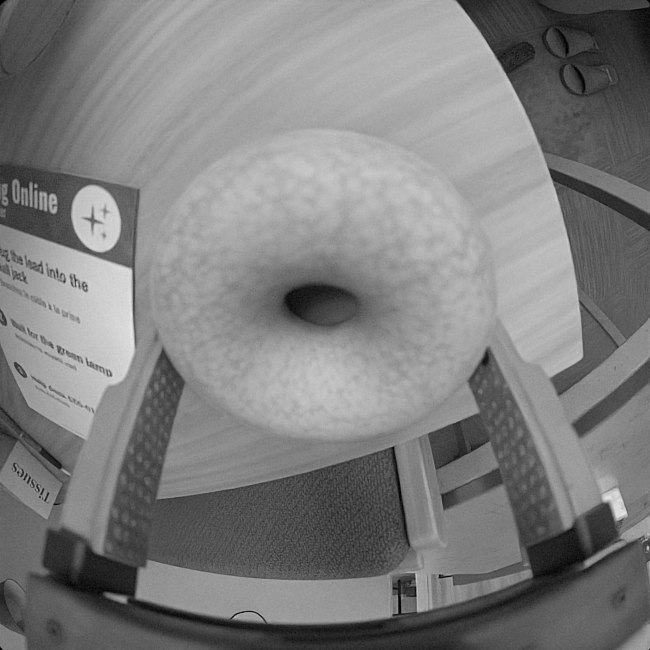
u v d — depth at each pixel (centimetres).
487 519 24.2
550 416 6.1
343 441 9.2
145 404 7.1
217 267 5.8
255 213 5.2
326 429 8.7
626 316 93.6
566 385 118.8
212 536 25.4
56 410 17.7
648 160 54.8
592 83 43.5
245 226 5.3
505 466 6.8
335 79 6.7
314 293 10.8
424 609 191.4
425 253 5.5
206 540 25.5
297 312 11.3
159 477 7.2
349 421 8.5
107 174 8.2
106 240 9.6
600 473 20.2
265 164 5.0
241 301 6.6
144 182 8.5
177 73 6.4
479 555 36.0
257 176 5.0
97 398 15.6
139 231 9.6
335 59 6.3
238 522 24.7
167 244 5.9
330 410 8.4
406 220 5.2
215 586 79.7
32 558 36.5
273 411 8.4
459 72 6.2
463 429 87.0
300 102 7.1
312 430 8.7
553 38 40.9
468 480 22.1
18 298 11.4
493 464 21.1
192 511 28.5
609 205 23.6
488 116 6.8
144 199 8.9
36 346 13.5
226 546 24.0
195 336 6.9
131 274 10.4
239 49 6.1
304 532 21.2
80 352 13.3
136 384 7.3
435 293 5.9
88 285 10.8
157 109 7.1
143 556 5.2
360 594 135.0
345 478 22.7
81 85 6.0
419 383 7.4
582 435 15.8
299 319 9.9
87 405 16.3
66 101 6.3
